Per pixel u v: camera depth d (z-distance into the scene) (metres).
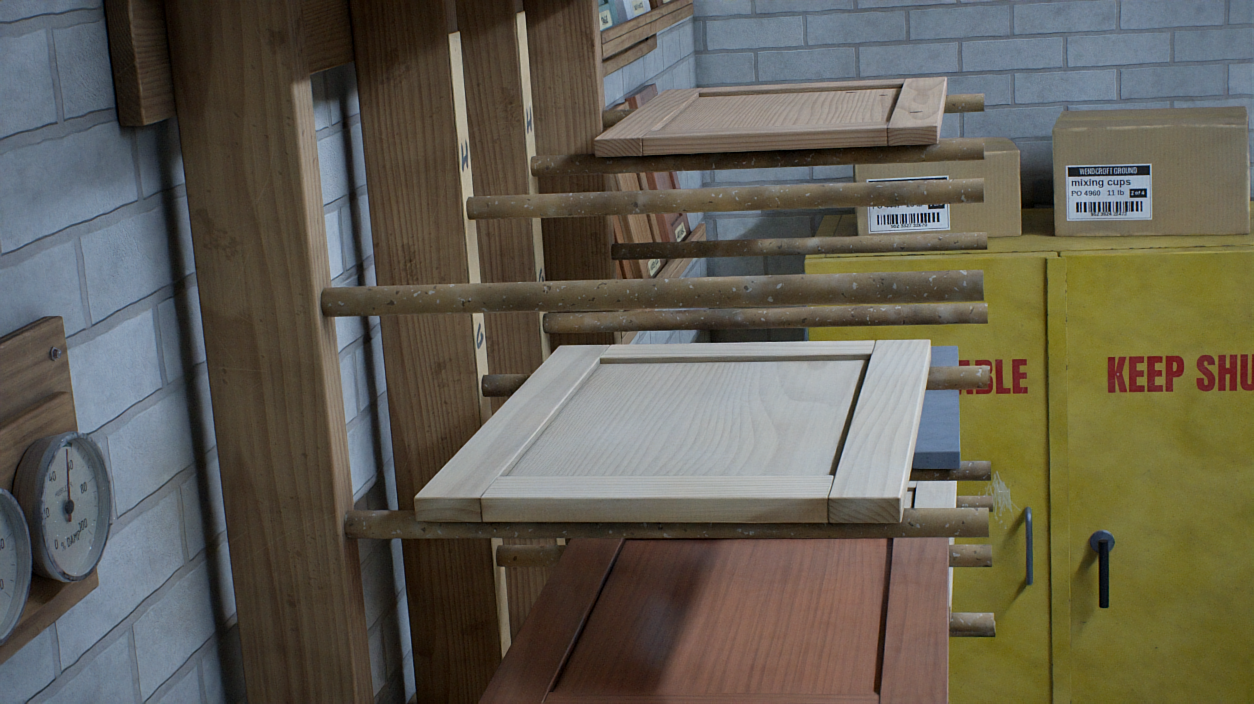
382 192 1.762
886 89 2.304
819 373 1.680
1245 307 3.315
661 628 1.578
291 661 1.443
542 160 2.007
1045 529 3.472
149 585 1.344
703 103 2.282
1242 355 3.335
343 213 1.761
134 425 1.326
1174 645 3.482
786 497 1.330
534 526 1.391
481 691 1.867
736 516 1.340
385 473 1.867
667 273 2.991
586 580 1.682
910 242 2.361
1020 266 3.366
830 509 1.326
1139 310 3.348
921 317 1.974
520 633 1.570
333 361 1.403
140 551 1.331
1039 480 3.452
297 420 1.395
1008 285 3.377
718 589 1.656
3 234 1.155
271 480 1.410
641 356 1.758
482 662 1.859
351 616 1.431
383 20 1.722
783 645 1.526
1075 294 3.361
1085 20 3.736
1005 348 3.405
